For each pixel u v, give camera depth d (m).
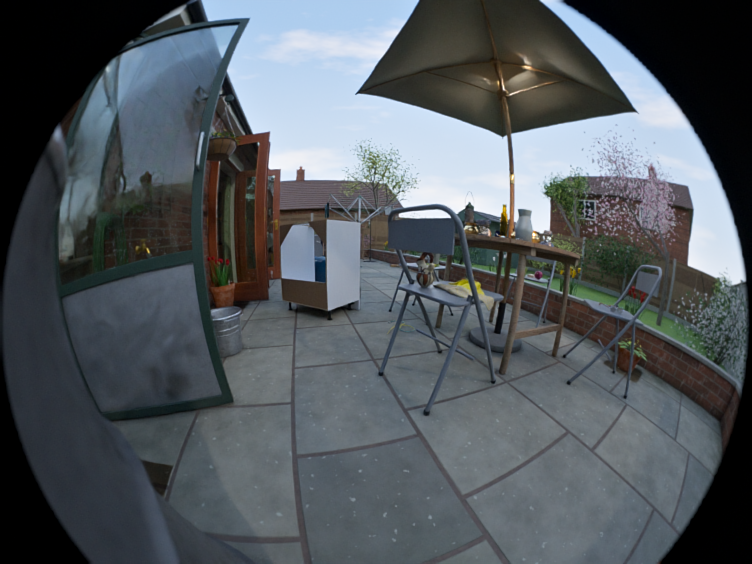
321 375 1.147
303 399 0.956
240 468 0.569
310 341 1.526
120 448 0.084
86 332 0.409
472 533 0.395
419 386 1.077
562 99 0.786
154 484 0.382
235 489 0.489
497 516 0.429
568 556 0.217
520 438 0.706
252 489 0.506
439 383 0.855
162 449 0.527
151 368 0.632
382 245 10.031
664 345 0.786
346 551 0.368
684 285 2.166
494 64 0.792
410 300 2.624
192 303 0.682
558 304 1.962
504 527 0.388
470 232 1.296
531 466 0.571
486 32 0.458
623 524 0.192
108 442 0.066
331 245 1.709
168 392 0.693
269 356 1.300
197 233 0.611
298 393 0.993
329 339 1.567
